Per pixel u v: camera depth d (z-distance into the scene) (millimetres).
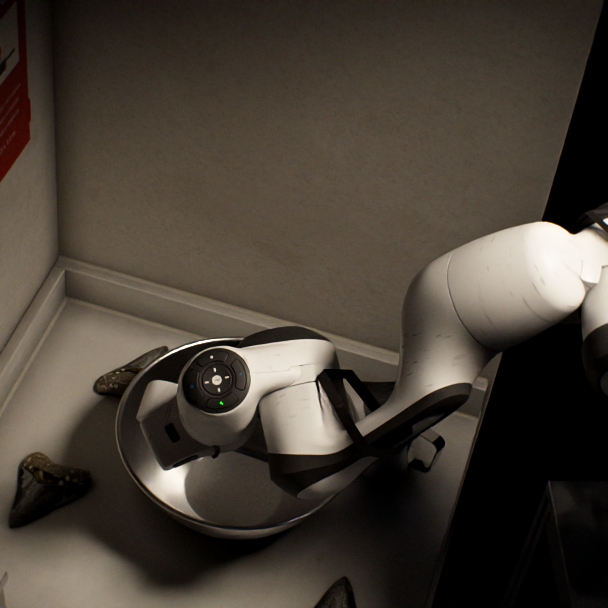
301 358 1523
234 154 1790
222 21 1652
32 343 1955
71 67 1768
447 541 2781
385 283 1868
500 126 1639
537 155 1652
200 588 1744
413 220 1778
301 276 1905
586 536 1824
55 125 1846
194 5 1647
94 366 1968
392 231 1801
